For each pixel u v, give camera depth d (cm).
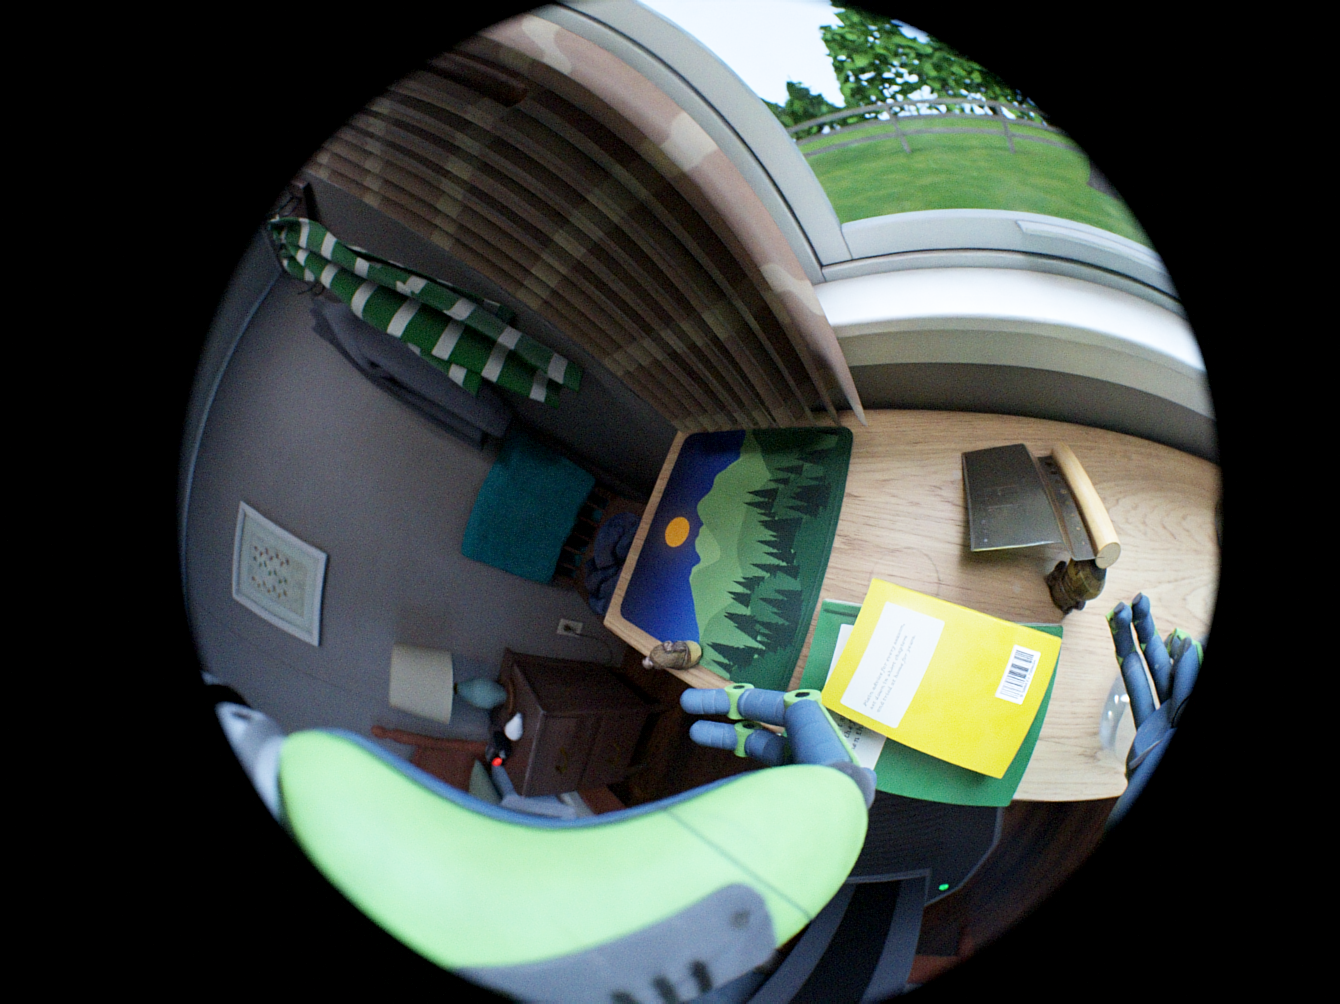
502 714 77.6
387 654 56.9
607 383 51.9
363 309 18.5
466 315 29.9
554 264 16.7
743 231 15.3
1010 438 20.2
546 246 15.2
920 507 25.4
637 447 79.9
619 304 21.0
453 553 78.7
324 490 41.0
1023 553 16.7
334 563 44.3
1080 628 9.8
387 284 17.6
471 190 8.8
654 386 31.6
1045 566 14.7
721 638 33.4
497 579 91.3
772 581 32.6
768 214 10.4
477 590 85.5
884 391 30.3
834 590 28.1
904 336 21.0
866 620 20.3
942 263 15.7
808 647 27.3
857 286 21.9
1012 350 14.5
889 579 25.0
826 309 23.2
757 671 29.1
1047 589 13.9
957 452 24.2
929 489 25.3
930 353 21.0
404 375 41.4
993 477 18.4
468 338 35.4
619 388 51.9
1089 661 7.8
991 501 16.9
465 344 34.8
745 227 14.8
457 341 33.5
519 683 76.4
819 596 28.9
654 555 45.7
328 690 33.2
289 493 29.4
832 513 31.3
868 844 32.3
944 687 14.3
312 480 36.9
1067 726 6.7
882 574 25.7
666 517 47.4
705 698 12.9
